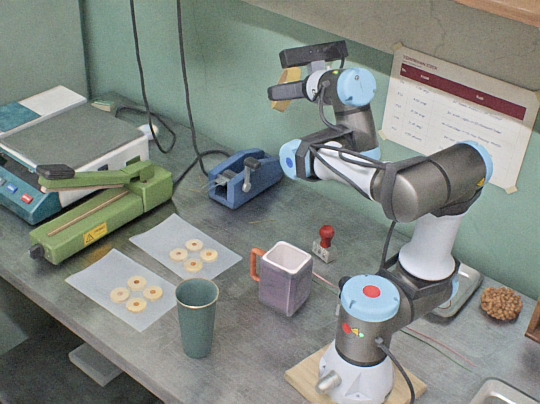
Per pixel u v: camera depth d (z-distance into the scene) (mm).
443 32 1336
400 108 1467
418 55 1387
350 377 1175
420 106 1435
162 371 1261
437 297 1182
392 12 1386
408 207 988
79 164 1600
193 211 1637
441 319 1400
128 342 1311
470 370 1300
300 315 1389
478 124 1369
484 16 1271
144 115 1975
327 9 1480
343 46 1309
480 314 1417
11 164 1624
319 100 1198
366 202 1643
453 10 1304
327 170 1119
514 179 1370
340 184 1670
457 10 1299
